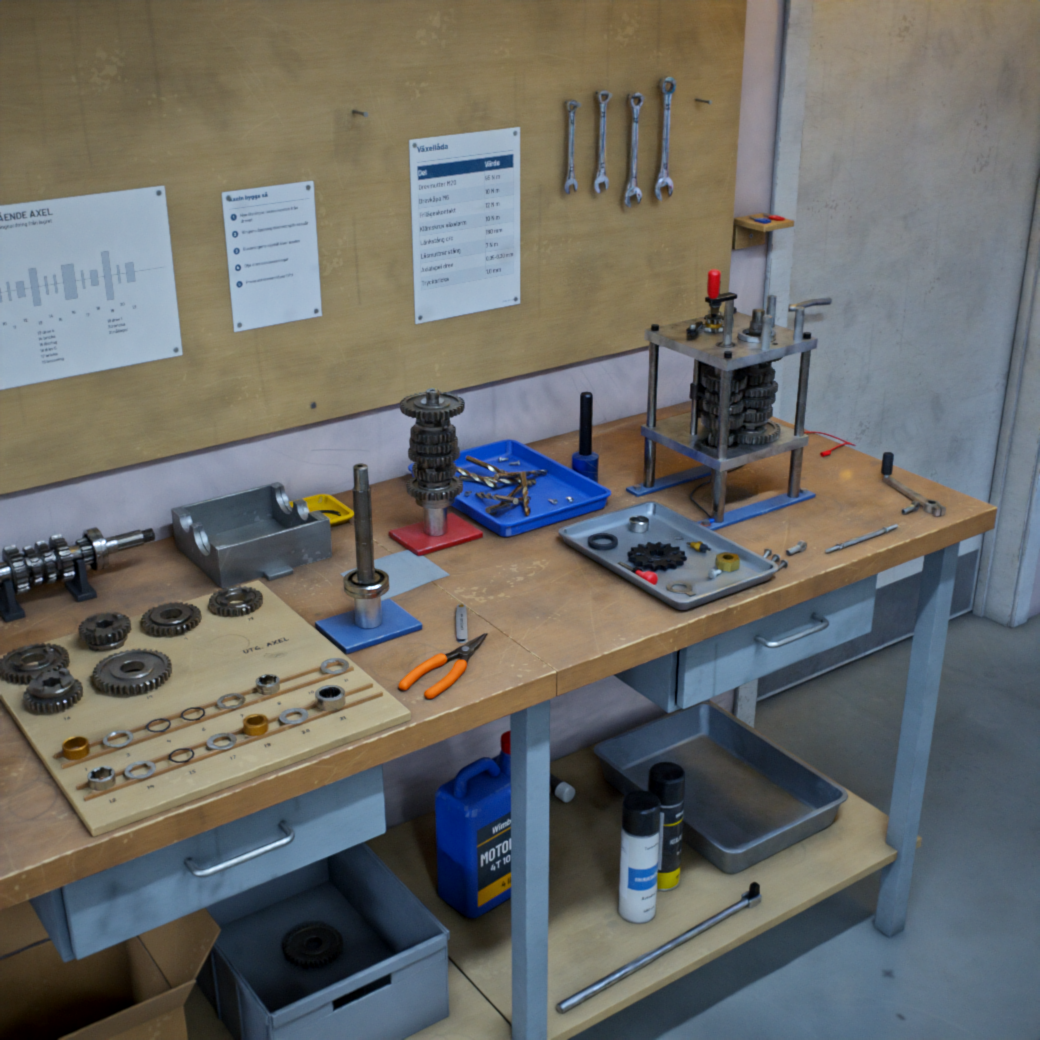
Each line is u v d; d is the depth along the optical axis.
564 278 2.443
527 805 1.931
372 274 2.216
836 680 3.503
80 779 1.578
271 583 2.041
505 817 2.369
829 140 2.880
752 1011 2.483
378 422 2.341
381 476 2.383
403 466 2.403
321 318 2.190
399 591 2.016
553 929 2.386
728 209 2.612
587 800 2.719
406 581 2.044
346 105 2.090
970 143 3.141
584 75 2.320
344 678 1.776
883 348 3.213
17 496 2.021
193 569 2.082
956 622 3.773
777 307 2.786
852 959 2.601
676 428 2.293
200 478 2.183
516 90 2.254
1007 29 3.081
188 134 1.965
